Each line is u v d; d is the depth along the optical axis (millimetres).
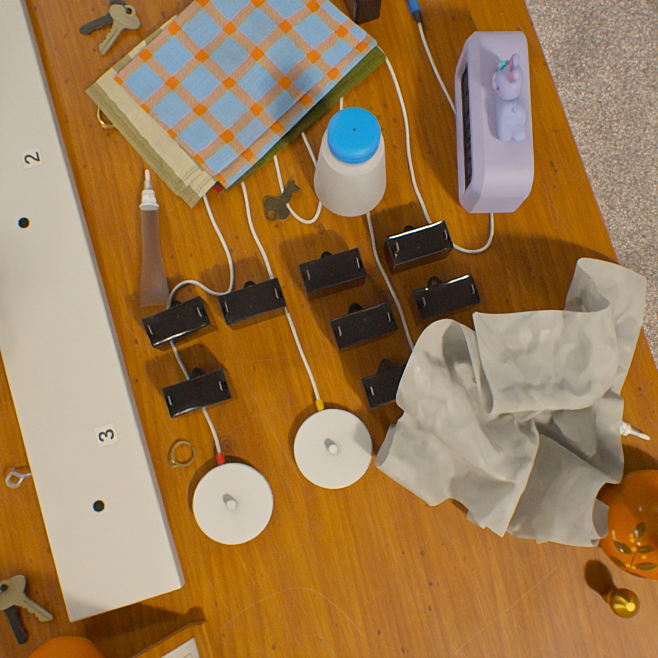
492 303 605
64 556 560
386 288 605
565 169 619
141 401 592
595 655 572
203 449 588
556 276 608
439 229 577
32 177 595
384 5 635
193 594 575
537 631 574
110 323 587
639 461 590
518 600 576
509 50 548
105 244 608
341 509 584
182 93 615
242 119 610
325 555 579
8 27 610
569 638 573
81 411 573
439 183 616
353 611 574
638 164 1514
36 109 602
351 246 609
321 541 581
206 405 556
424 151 620
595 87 1533
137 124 615
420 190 615
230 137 608
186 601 574
